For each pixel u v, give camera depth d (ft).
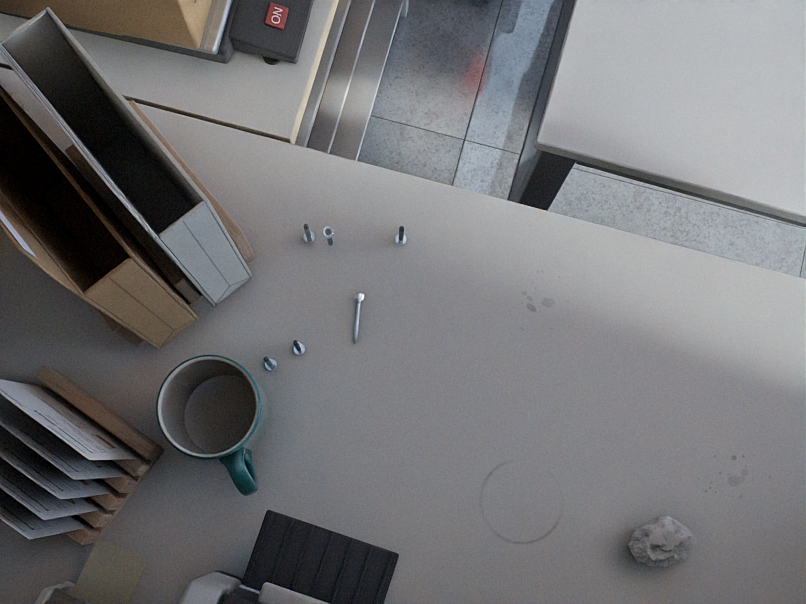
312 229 2.984
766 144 3.154
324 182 3.012
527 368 2.909
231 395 2.864
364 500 2.833
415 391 2.893
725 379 2.908
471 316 2.937
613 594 2.789
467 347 2.919
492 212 2.999
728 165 3.140
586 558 2.807
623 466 2.857
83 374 2.895
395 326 2.929
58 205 2.937
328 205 2.998
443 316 2.936
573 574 2.798
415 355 2.913
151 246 2.676
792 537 2.823
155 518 2.818
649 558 2.743
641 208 5.667
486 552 2.808
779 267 5.607
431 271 2.962
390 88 5.793
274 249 2.971
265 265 2.961
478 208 3.001
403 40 5.851
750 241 5.635
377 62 5.560
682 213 5.663
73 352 2.907
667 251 2.980
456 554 2.806
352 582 2.609
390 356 2.912
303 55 3.090
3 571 2.787
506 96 5.789
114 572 2.705
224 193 3.003
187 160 3.022
